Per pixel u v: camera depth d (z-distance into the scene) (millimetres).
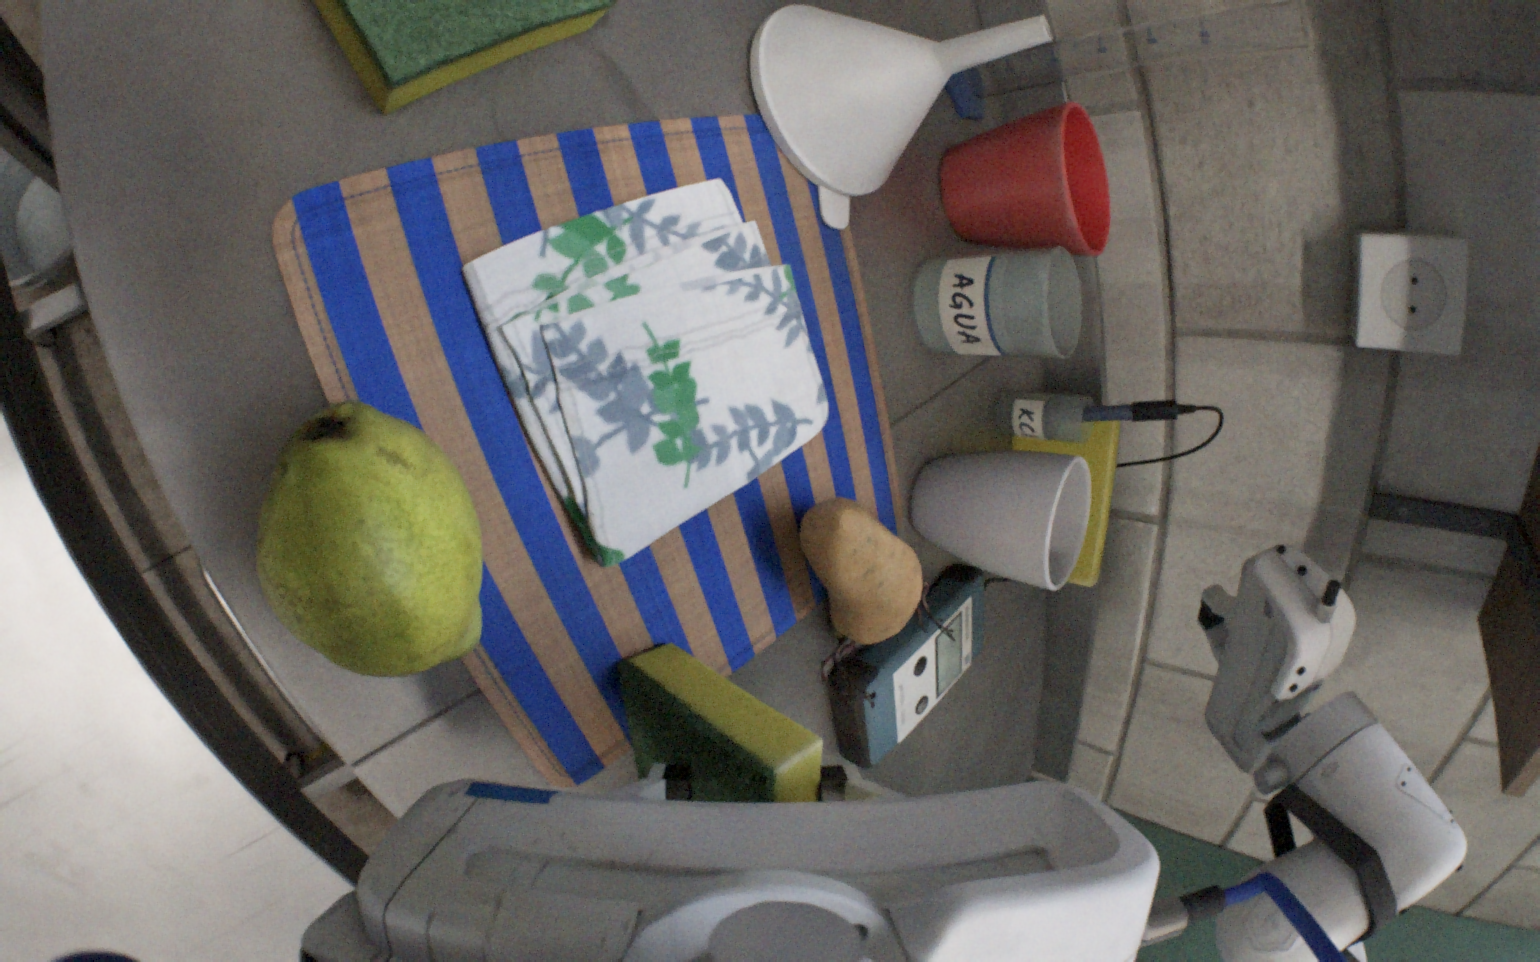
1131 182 383
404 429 131
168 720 154
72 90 78
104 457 569
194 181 113
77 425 533
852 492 321
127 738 140
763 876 94
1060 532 347
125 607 156
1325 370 318
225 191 120
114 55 84
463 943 80
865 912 89
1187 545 471
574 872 111
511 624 200
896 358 341
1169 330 417
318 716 155
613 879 110
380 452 118
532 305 187
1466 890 224
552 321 190
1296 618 225
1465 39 132
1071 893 82
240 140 120
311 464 105
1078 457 305
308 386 148
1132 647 559
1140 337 437
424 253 164
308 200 136
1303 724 219
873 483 334
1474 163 168
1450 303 201
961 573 399
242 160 122
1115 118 366
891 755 412
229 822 168
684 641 255
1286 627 230
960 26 366
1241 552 427
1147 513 496
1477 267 193
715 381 238
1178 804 568
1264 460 385
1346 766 183
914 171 336
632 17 198
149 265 109
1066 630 604
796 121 243
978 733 534
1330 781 187
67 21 68
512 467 195
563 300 192
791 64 231
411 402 169
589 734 227
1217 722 330
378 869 94
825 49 226
